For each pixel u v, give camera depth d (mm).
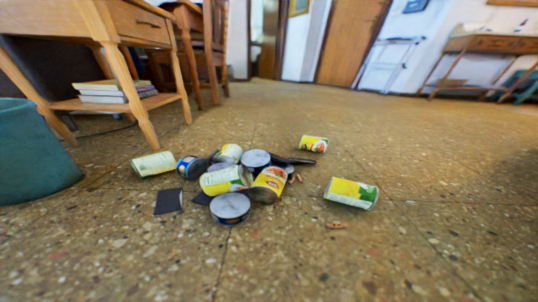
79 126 870
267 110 1336
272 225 382
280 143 784
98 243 329
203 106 1368
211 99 1637
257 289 272
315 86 3106
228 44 2953
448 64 2075
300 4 2800
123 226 364
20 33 435
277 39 3357
